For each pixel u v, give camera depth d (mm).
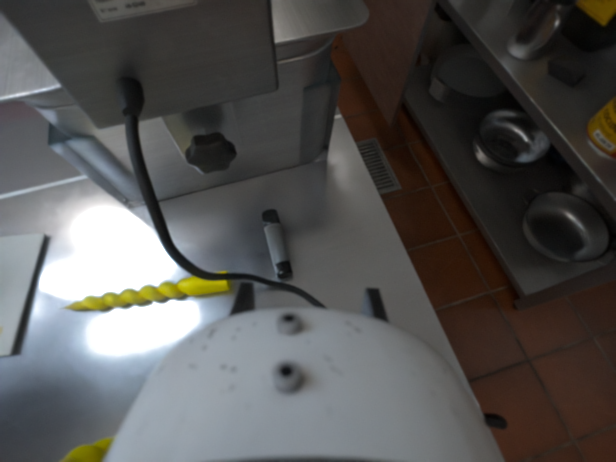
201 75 209
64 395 333
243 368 55
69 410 327
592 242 1182
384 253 396
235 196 434
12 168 459
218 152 273
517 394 1060
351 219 417
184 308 370
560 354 1111
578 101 878
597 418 1028
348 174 447
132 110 191
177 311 369
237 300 93
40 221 421
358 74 1722
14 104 513
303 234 409
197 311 369
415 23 990
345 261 392
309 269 389
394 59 1164
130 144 177
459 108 1441
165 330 360
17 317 361
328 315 68
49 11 156
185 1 169
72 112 278
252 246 402
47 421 323
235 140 312
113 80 195
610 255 1160
